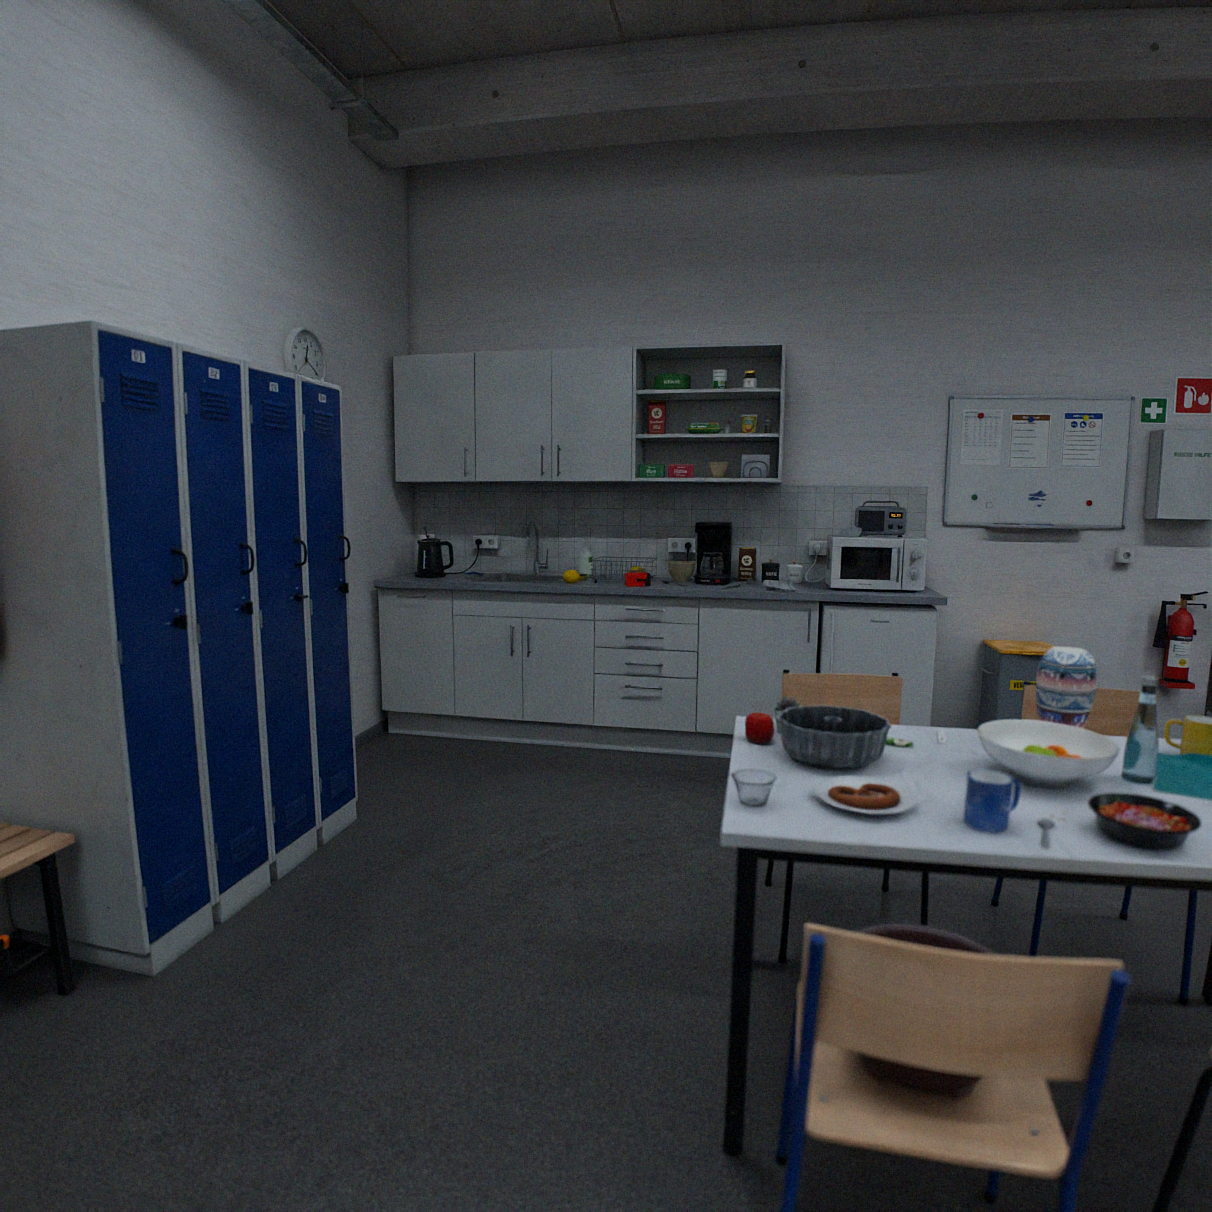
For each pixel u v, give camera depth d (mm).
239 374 2374
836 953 988
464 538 4716
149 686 2058
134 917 2042
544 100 3588
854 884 2675
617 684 4044
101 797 2007
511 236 4413
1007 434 4001
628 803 3417
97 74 2311
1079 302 3848
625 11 3236
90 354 1828
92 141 2320
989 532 4098
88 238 2340
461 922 2422
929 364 4046
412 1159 1506
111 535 1913
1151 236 3731
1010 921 2411
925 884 2150
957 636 4206
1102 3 3012
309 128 3480
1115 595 4005
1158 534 3919
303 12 3203
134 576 1994
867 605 3776
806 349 4166
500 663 4164
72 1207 1342
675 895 2606
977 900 2549
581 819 3240
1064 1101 1640
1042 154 3785
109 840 2022
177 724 2167
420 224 4514
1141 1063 1745
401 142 3862
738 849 1427
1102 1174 1437
